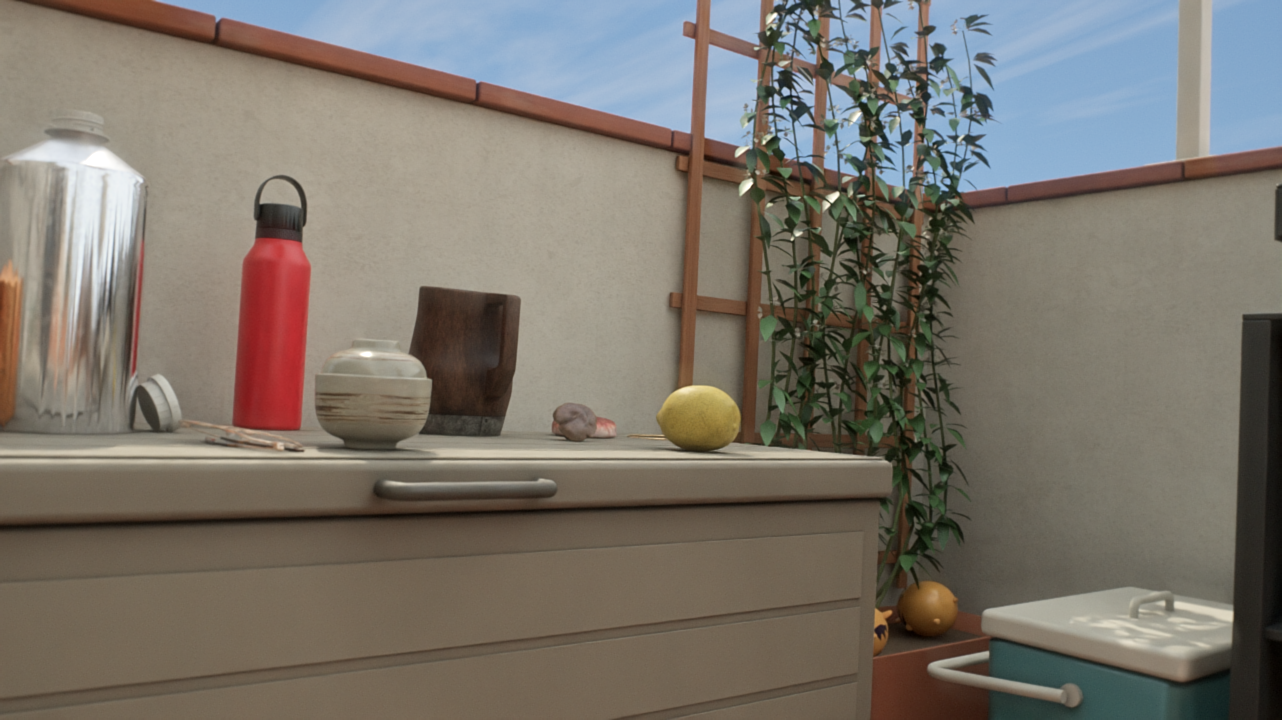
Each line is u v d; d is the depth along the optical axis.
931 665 1.398
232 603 0.736
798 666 1.091
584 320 1.536
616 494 0.933
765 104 1.578
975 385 1.948
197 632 0.721
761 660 1.057
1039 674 1.280
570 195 1.521
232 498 0.727
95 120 0.925
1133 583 1.679
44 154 0.873
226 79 1.220
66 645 0.671
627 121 1.560
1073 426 1.782
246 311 1.107
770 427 1.545
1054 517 1.800
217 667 0.730
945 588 1.743
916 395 1.821
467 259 1.417
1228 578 1.561
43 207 0.863
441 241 1.393
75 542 0.676
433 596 0.833
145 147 1.166
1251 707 1.066
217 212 1.215
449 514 0.848
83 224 0.876
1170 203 1.670
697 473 0.991
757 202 1.555
